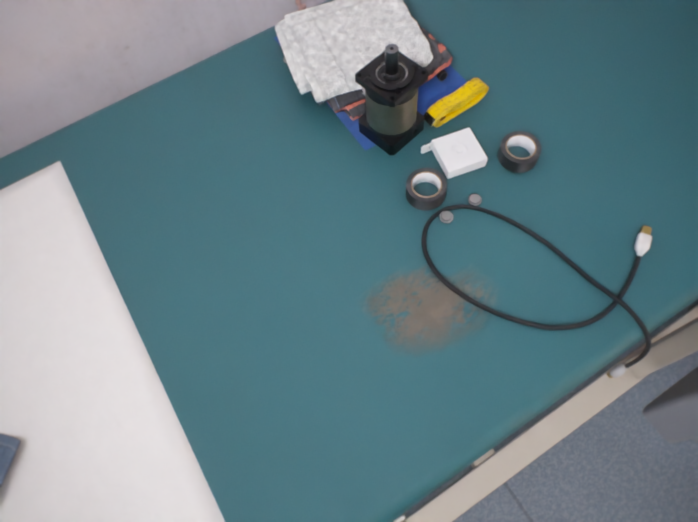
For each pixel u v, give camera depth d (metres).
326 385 0.508
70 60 0.763
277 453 0.483
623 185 0.586
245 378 0.515
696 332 0.829
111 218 0.606
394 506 0.460
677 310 0.530
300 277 0.560
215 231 0.591
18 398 0.519
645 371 1.014
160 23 0.796
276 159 0.630
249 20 0.880
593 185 0.588
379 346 0.521
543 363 0.505
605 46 0.678
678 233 0.556
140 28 0.785
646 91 0.642
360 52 0.633
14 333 0.550
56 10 0.700
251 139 0.645
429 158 0.617
